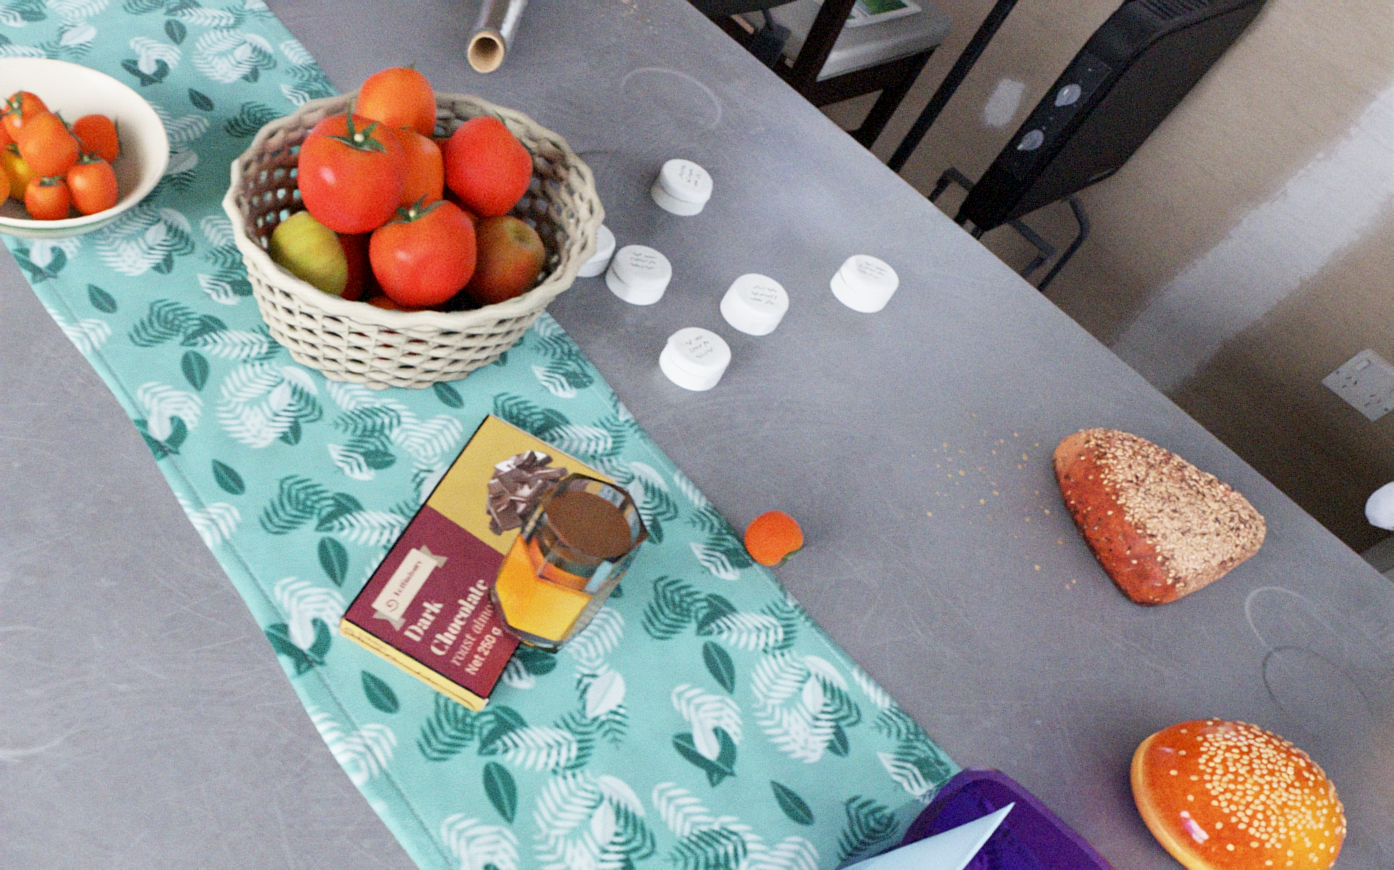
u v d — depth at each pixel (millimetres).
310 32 794
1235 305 1942
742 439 649
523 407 634
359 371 593
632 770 523
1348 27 1667
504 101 787
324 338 573
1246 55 1780
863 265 723
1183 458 701
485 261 594
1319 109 1735
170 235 662
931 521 638
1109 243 2064
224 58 761
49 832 465
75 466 565
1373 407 1820
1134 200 2000
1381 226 1735
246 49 770
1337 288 1814
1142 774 551
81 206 628
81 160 622
